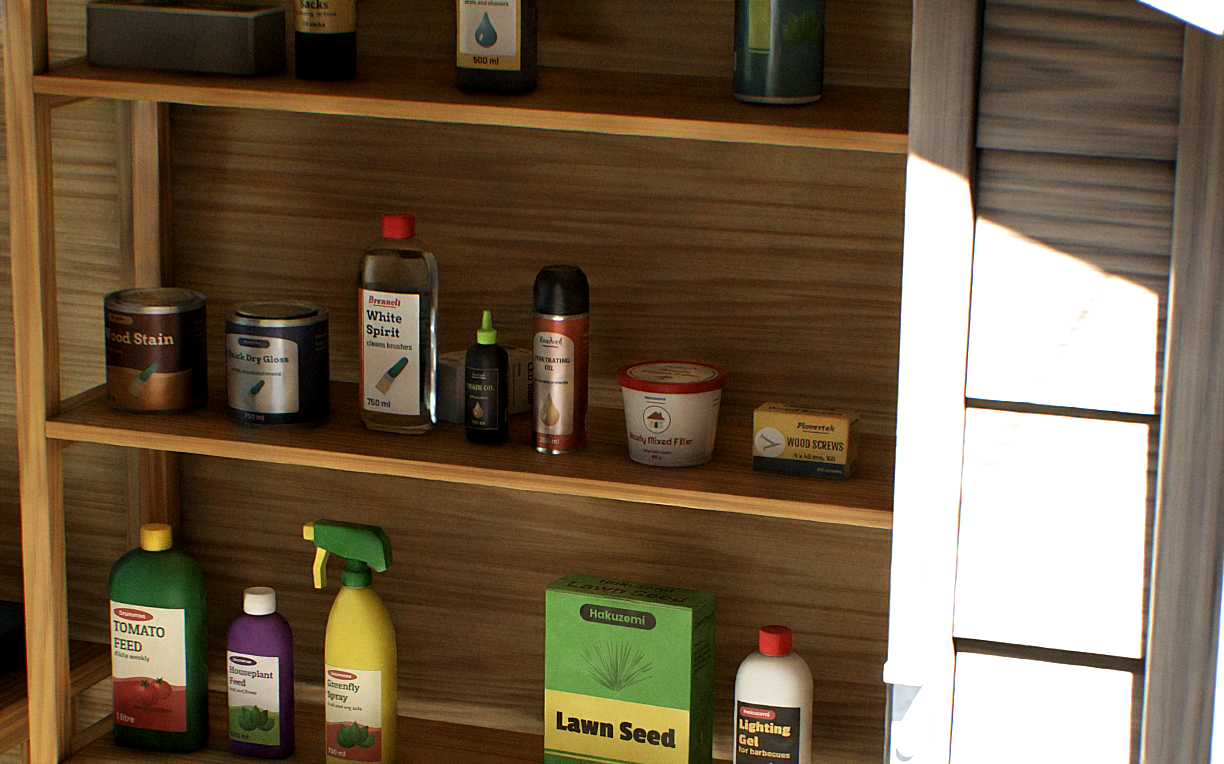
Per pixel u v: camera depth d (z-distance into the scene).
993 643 1.643
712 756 3.762
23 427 3.578
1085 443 1.598
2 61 3.851
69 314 3.908
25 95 3.470
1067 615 1.619
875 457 3.453
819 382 3.598
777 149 3.546
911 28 3.459
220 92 3.387
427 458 3.427
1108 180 1.562
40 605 3.630
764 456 3.385
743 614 3.702
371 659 3.597
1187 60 1.521
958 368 1.601
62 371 3.932
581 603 3.495
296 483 3.860
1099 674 1.627
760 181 3.562
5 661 3.827
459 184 3.687
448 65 3.570
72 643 3.961
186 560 3.674
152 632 3.677
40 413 3.566
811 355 3.593
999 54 1.561
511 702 3.835
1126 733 1.629
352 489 3.836
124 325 3.572
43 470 3.583
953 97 1.566
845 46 3.489
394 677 3.625
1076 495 1.605
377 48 3.679
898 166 3.503
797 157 3.540
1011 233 1.584
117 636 3.699
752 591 3.691
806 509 3.280
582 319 3.423
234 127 3.767
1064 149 1.559
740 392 3.634
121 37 3.501
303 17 3.427
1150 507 1.593
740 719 3.459
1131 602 1.606
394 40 3.669
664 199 3.606
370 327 3.498
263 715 3.676
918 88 1.571
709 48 3.543
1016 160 1.575
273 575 3.903
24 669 3.864
